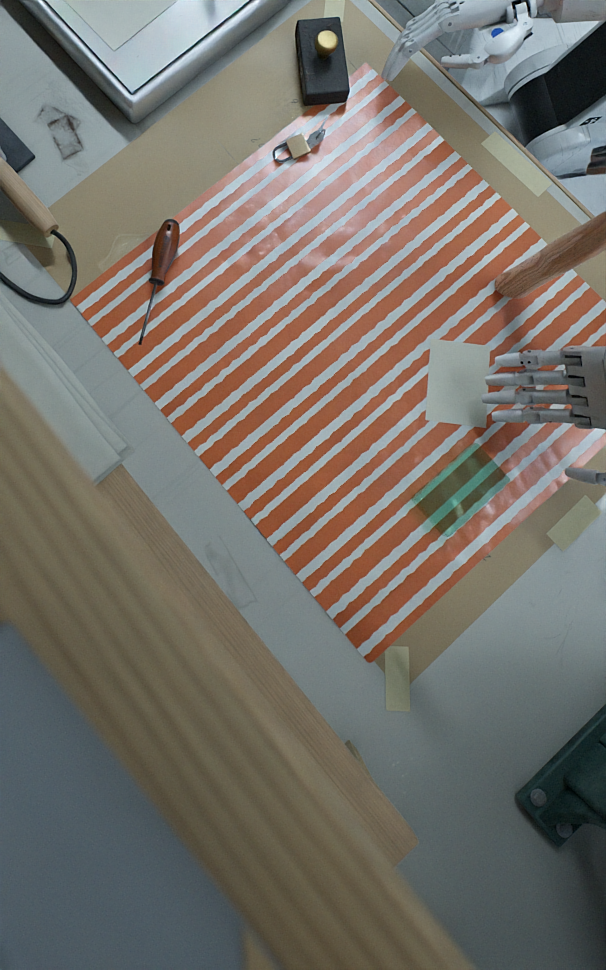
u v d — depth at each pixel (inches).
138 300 29.65
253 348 29.14
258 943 5.66
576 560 27.22
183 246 30.12
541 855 25.12
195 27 30.58
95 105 31.66
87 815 4.91
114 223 30.45
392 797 25.59
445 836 25.30
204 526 27.72
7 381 7.11
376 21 32.33
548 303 29.33
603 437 28.14
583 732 25.62
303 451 28.21
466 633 26.73
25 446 6.62
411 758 25.85
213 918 5.34
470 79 55.57
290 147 30.60
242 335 29.27
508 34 26.40
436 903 24.86
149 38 30.50
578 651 26.53
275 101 31.55
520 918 24.72
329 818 5.92
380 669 26.51
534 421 26.22
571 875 24.98
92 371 29.10
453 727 26.05
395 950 5.71
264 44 32.16
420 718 26.13
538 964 24.42
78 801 4.95
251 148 31.08
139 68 30.20
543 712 26.11
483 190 30.44
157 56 30.31
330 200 30.47
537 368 28.76
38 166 31.08
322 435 28.34
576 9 26.54
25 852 3.85
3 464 6.59
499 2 26.61
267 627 26.89
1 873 3.56
